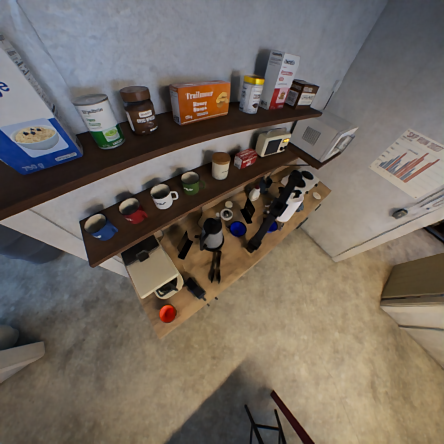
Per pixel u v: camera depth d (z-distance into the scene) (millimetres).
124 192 622
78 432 902
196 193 709
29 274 1466
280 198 778
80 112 255
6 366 857
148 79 383
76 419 938
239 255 1042
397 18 687
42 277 1474
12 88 175
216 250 1040
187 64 413
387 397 1212
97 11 236
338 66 882
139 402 1056
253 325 1521
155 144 359
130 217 532
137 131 364
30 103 198
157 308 793
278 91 566
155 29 309
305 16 495
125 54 312
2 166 266
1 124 192
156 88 415
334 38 670
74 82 291
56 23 217
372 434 1058
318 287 1827
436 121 779
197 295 812
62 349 1165
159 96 438
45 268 1532
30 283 1418
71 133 284
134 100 301
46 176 263
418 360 1411
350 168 1359
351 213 1565
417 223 1095
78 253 651
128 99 298
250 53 499
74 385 1046
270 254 2032
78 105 243
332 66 844
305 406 1149
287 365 1327
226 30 397
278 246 2114
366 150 1175
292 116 619
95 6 230
